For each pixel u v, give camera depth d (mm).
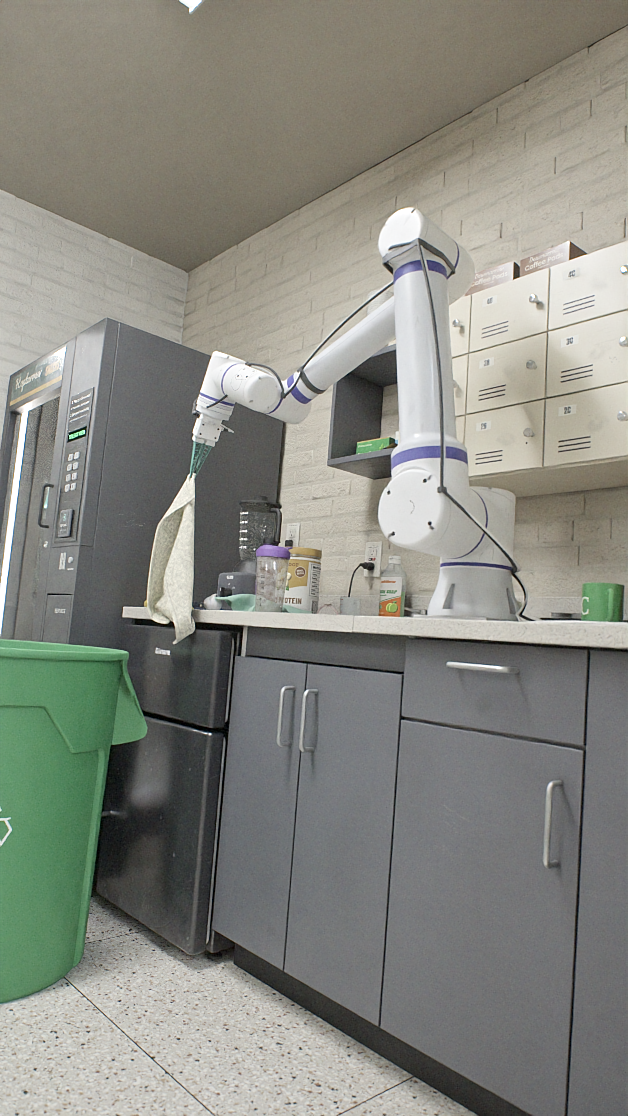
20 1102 1269
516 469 1789
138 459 2434
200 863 1859
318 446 2740
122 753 2201
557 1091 1155
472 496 1515
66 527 2349
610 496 1867
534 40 2080
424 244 1548
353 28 2091
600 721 1190
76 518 2324
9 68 2338
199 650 1971
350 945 1514
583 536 1907
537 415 1765
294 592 2225
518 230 2191
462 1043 1293
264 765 1791
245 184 2883
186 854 1895
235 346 3244
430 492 1430
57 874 1694
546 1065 1175
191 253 3451
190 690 1978
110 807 2212
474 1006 1286
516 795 1283
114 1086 1341
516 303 1852
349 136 2558
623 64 1992
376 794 1518
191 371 2583
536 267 1927
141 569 2429
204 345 3440
